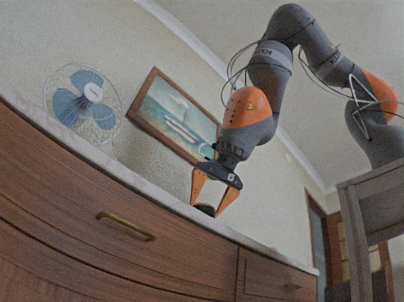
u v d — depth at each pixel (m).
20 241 0.238
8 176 0.256
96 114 0.621
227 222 1.269
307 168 2.929
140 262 0.366
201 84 1.713
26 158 0.289
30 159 0.294
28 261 0.234
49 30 0.862
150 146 1.089
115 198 0.386
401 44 1.406
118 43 1.211
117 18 1.300
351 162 2.777
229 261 0.525
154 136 1.114
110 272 0.327
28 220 0.261
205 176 0.597
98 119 0.621
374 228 0.552
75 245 0.301
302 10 0.586
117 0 1.388
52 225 0.284
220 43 1.879
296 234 1.904
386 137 0.490
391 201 0.432
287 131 2.549
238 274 0.533
